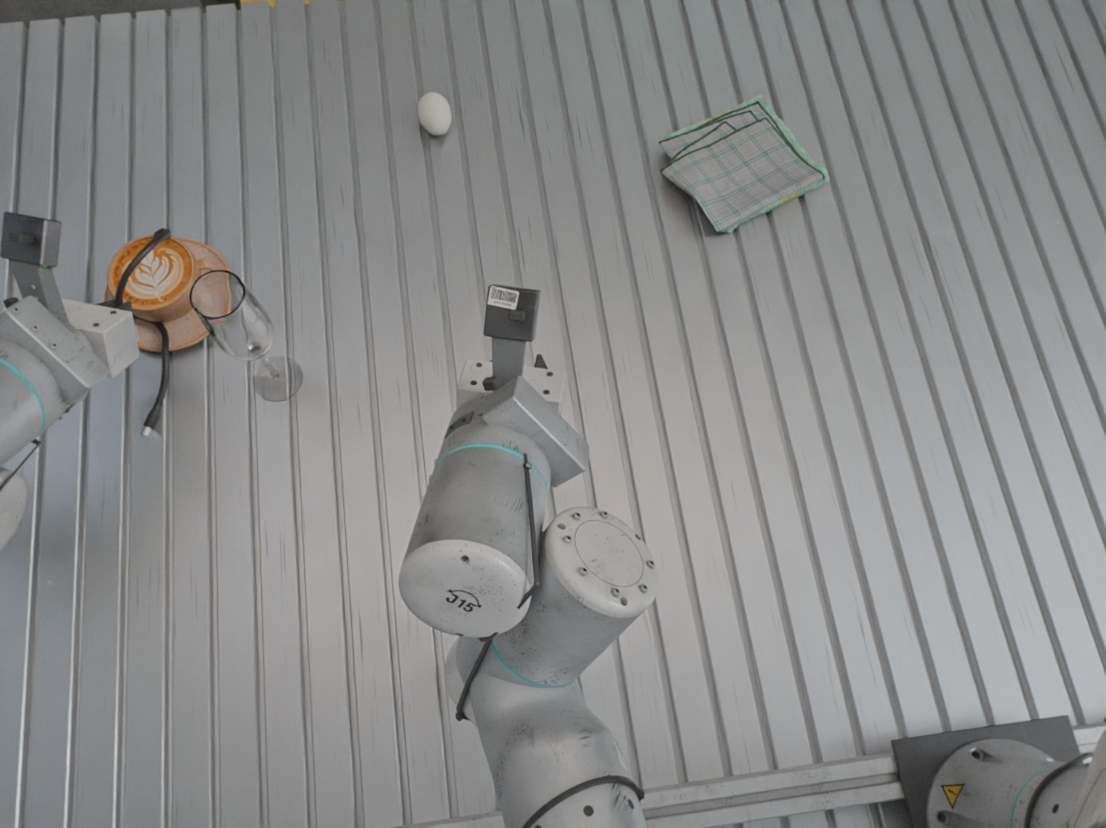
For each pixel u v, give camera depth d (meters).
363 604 0.947
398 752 0.905
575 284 1.079
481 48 1.210
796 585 0.962
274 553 0.963
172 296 0.986
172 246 1.007
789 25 1.225
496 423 0.708
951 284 1.088
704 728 0.911
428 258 1.087
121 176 1.118
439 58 1.188
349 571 0.958
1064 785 0.694
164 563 0.959
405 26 1.205
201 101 1.160
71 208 1.101
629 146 1.147
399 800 0.884
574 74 1.183
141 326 1.039
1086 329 1.070
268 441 1.006
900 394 1.038
